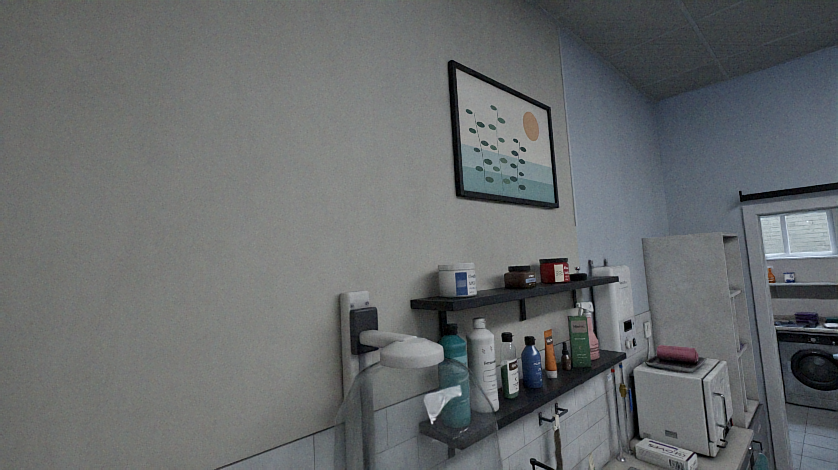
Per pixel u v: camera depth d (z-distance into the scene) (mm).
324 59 951
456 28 1329
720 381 1885
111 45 661
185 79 734
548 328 1541
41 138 589
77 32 631
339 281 916
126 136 662
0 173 556
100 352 610
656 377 1894
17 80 578
